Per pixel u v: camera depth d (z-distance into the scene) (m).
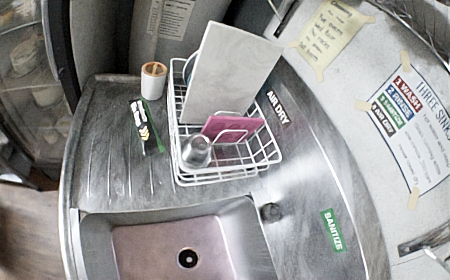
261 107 0.474
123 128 0.390
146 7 0.418
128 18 0.689
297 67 0.401
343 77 0.287
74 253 0.168
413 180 0.150
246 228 0.430
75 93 0.360
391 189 0.190
